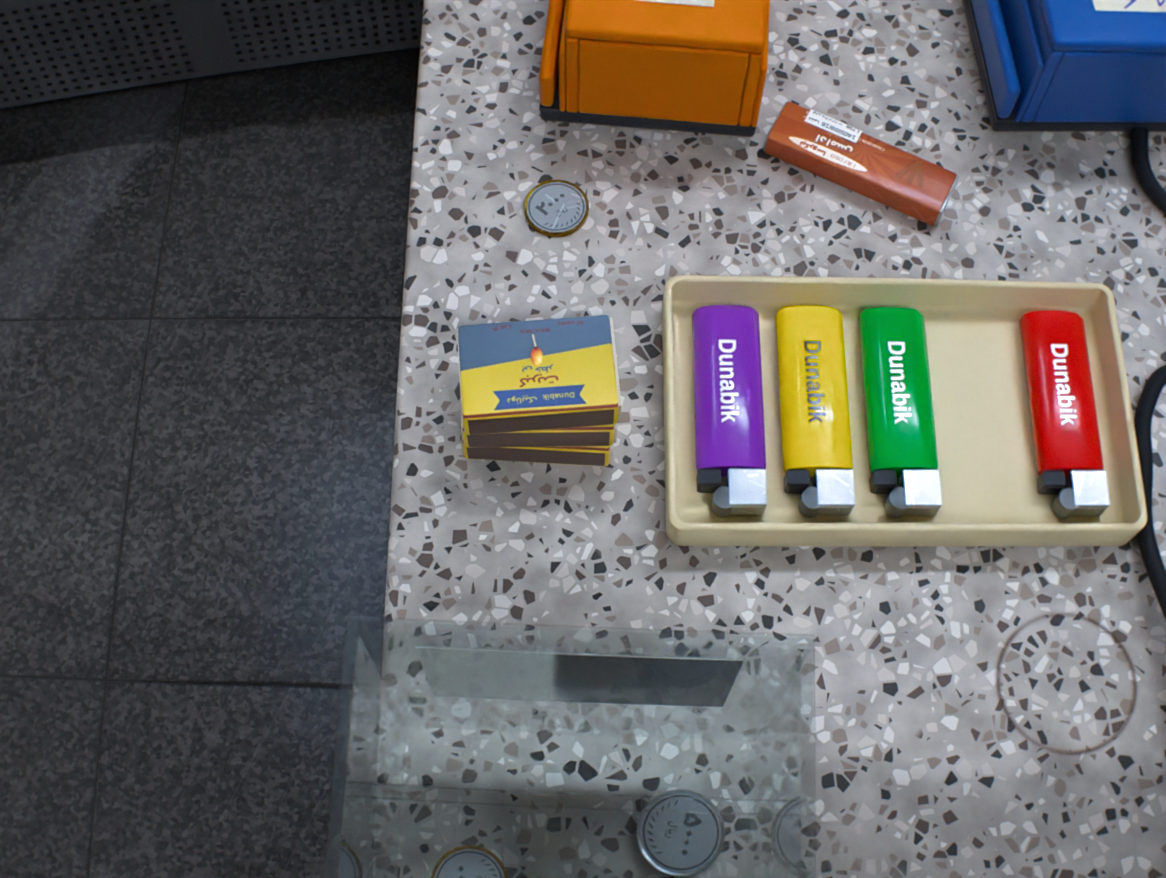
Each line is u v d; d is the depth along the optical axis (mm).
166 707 1408
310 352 1556
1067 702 499
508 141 588
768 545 518
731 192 579
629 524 525
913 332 537
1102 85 554
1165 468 532
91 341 1563
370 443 1515
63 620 1442
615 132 590
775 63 603
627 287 562
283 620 1442
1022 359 547
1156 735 494
